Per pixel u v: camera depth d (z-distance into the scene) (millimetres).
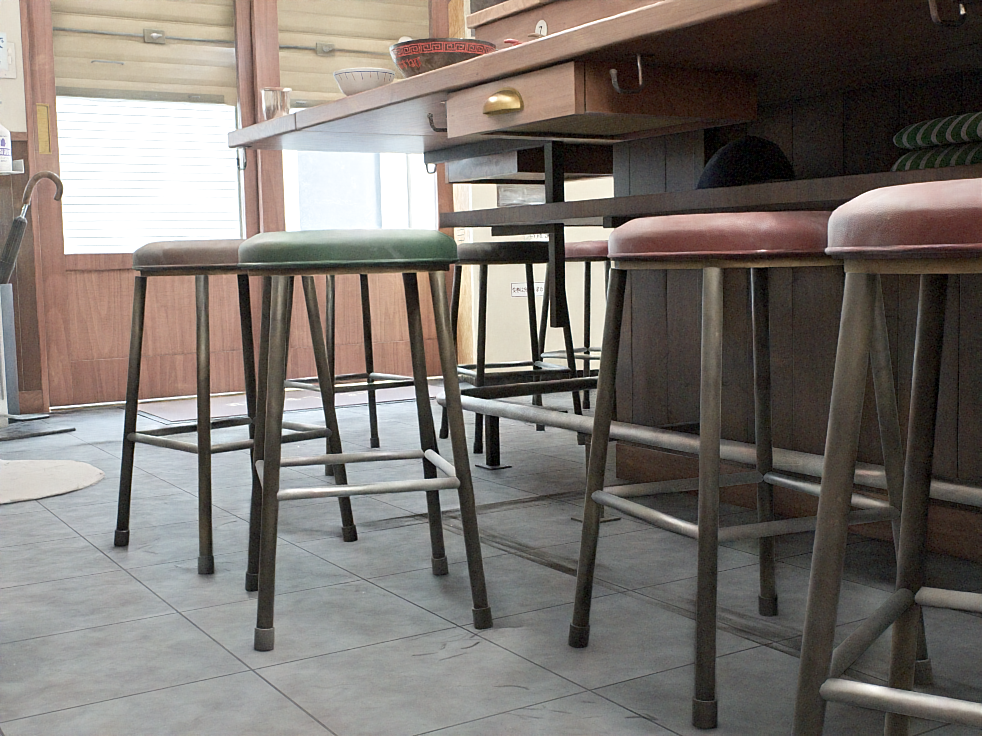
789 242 1274
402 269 1589
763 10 1365
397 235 1579
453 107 1953
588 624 1548
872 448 2083
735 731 1261
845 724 1272
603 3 2278
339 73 2357
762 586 1652
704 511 1277
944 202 747
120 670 1498
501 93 1799
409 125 2441
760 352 1580
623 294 1483
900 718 1069
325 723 1310
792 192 1821
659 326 2551
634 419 2646
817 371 2179
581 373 4795
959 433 1930
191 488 2711
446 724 1299
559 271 2598
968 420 1914
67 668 1511
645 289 2582
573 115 1690
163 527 2313
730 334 2367
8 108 4092
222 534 2241
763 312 1568
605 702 1351
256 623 1567
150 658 1541
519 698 1370
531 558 2006
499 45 2597
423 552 2065
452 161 3108
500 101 1790
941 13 1408
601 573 1901
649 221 1354
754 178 2029
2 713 1363
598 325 4743
